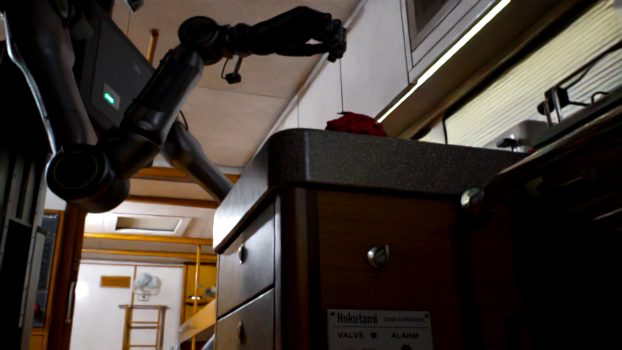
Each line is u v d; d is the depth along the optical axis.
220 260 1.260
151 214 4.963
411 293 0.867
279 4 2.343
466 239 0.933
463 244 0.928
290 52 1.111
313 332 0.800
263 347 0.877
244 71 2.814
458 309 0.880
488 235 0.949
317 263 0.840
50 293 3.225
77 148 0.972
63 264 3.407
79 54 1.209
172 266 6.652
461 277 0.903
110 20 1.342
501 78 1.768
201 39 1.051
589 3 1.469
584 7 1.485
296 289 0.816
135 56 1.444
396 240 0.894
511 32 1.650
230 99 3.075
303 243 0.845
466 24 1.589
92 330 6.162
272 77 2.872
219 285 1.238
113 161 0.975
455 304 0.882
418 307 0.862
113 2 1.495
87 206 0.979
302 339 0.791
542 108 1.028
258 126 3.390
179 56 1.052
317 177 0.877
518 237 0.965
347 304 0.830
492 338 0.879
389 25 2.050
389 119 2.151
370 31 2.202
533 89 1.627
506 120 1.722
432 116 2.064
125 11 2.365
